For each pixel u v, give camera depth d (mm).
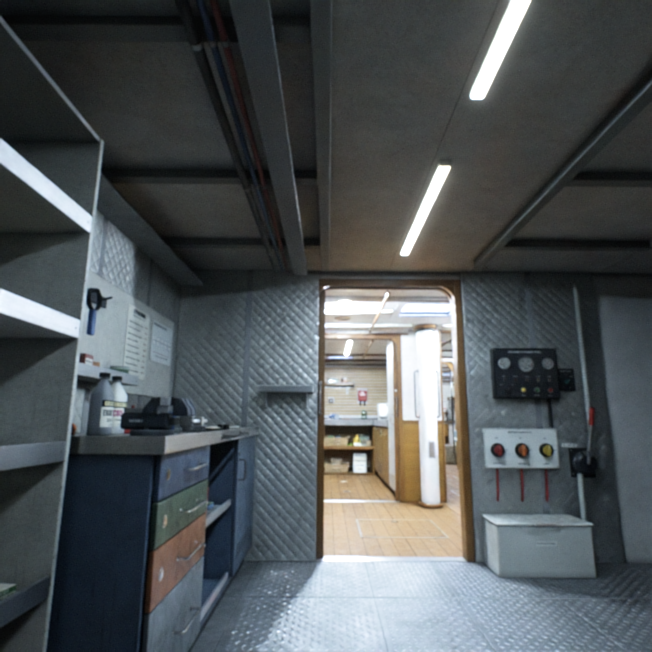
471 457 3192
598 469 3178
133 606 1288
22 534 1270
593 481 3162
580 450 3191
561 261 3226
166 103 1632
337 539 3644
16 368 1360
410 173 2086
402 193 2271
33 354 1369
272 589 2560
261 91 1412
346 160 1985
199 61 1312
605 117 1694
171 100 1617
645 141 1837
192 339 3350
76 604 1289
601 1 1226
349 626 2108
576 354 3335
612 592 2546
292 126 1757
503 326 3374
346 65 1452
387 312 4634
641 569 2944
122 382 2144
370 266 3355
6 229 1418
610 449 3205
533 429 3201
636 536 3117
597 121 1717
